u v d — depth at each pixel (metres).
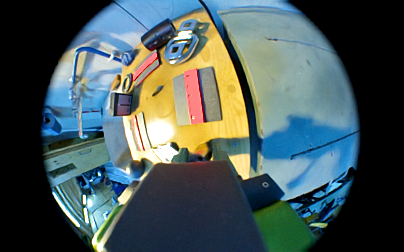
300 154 0.089
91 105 0.300
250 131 0.202
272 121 0.103
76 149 0.364
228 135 0.134
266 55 0.078
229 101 0.122
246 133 0.124
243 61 0.098
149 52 0.141
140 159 0.219
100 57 0.101
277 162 0.109
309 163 0.083
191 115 0.137
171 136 0.164
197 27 0.097
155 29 0.074
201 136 0.147
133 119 0.185
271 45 0.068
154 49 0.122
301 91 0.072
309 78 0.057
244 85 0.163
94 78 0.158
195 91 0.127
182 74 0.129
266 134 0.109
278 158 0.108
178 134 0.159
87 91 0.183
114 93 0.128
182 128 0.154
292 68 0.067
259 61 0.086
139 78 0.158
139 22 0.074
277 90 0.089
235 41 0.088
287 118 0.092
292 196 0.103
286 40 0.050
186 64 0.127
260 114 0.107
